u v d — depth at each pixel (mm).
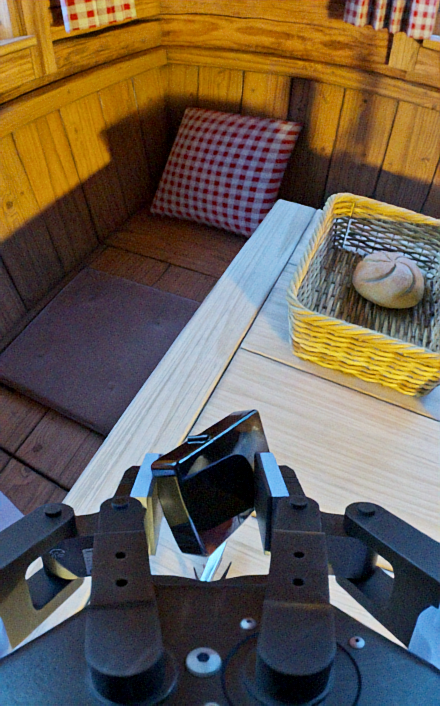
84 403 723
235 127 1028
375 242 541
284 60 910
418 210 1032
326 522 107
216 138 1038
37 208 838
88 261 1030
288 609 60
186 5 932
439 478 347
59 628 63
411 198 1021
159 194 1127
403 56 799
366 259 487
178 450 136
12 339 858
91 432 714
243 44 964
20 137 730
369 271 468
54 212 888
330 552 101
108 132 960
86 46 814
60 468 667
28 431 711
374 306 496
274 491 119
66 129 832
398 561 83
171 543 316
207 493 131
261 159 1012
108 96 910
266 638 54
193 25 972
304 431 384
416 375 369
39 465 668
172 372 429
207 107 1108
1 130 665
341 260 546
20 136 729
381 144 966
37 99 707
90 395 735
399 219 506
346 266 538
